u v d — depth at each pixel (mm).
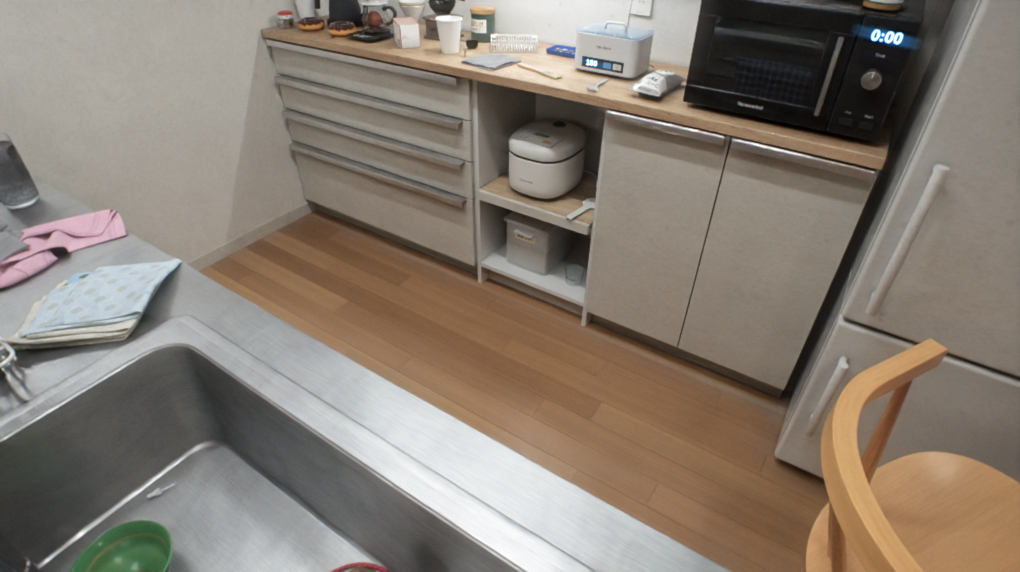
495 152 2039
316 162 2484
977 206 993
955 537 885
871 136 1248
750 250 1535
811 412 1413
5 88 1587
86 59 1739
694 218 1584
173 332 764
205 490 777
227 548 709
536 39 1905
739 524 1436
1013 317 1045
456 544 554
